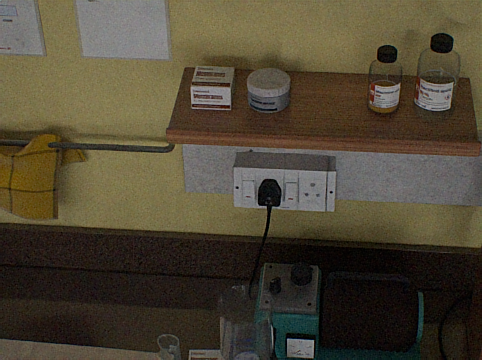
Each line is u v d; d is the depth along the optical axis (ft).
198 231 6.154
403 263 6.057
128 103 5.582
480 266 5.483
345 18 5.093
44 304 6.134
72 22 5.279
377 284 5.418
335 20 5.106
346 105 5.043
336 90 5.157
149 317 6.027
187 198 5.990
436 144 4.741
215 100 4.998
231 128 4.901
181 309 6.075
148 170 5.881
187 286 6.235
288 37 5.200
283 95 4.962
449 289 6.160
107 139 5.763
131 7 5.170
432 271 6.075
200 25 5.209
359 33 5.140
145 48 5.322
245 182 5.308
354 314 5.317
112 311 6.074
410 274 6.110
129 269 6.340
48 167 5.650
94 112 5.647
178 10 5.165
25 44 5.386
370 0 5.012
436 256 5.992
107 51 5.360
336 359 5.516
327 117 4.960
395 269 6.096
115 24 5.246
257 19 5.150
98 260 6.317
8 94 5.629
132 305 6.112
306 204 5.383
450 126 4.876
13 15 5.276
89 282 6.283
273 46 5.244
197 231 6.155
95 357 5.774
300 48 5.235
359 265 6.107
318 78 5.253
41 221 6.240
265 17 5.138
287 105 5.037
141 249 6.214
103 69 5.451
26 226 6.234
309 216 5.980
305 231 6.061
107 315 6.048
